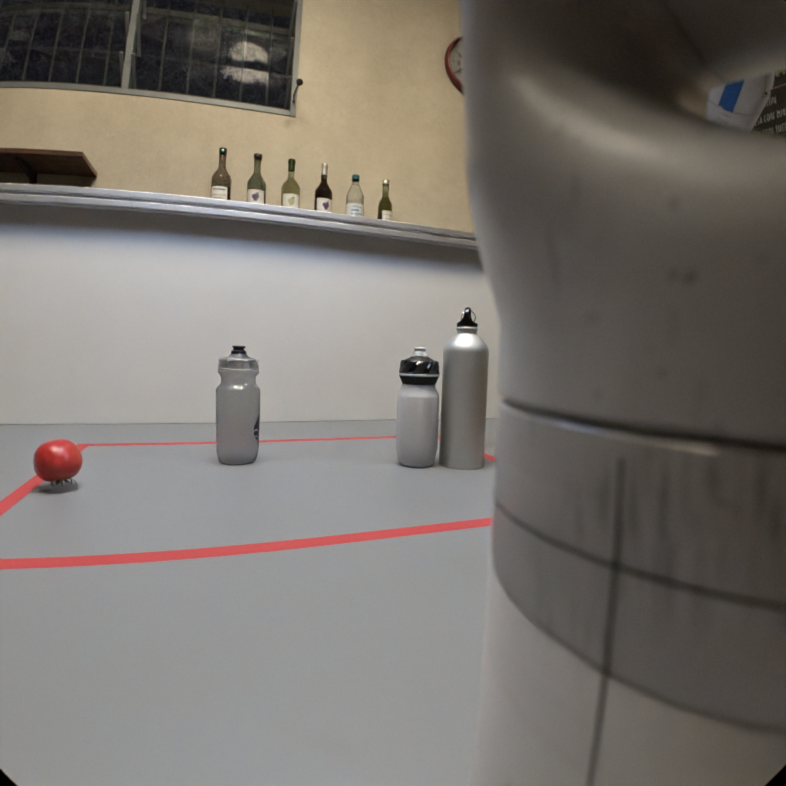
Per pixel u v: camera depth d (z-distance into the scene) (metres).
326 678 0.266
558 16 0.068
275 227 1.221
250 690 0.251
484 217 0.072
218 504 0.572
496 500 0.082
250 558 0.426
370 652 0.294
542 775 0.061
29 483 0.599
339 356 1.306
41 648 0.264
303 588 0.375
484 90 0.068
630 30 0.076
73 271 1.062
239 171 1.881
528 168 0.062
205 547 0.444
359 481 0.700
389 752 0.212
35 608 0.308
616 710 0.052
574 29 0.068
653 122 0.054
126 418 1.128
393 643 0.305
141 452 0.831
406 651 0.297
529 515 0.067
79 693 0.231
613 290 0.053
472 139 0.071
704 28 0.073
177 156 1.795
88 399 1.094
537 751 0.062
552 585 0.062
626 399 0.052
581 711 0.056
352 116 2.023
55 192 1.005
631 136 0.053
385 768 0.202
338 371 1.308
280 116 1.919
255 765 0.199
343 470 0.763
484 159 0.069
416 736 0.223
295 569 0.408
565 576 0.060
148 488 0.620
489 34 0.067
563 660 0.059
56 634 0.282
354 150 2.038
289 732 0.222
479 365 0.788
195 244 1.156
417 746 0.216
